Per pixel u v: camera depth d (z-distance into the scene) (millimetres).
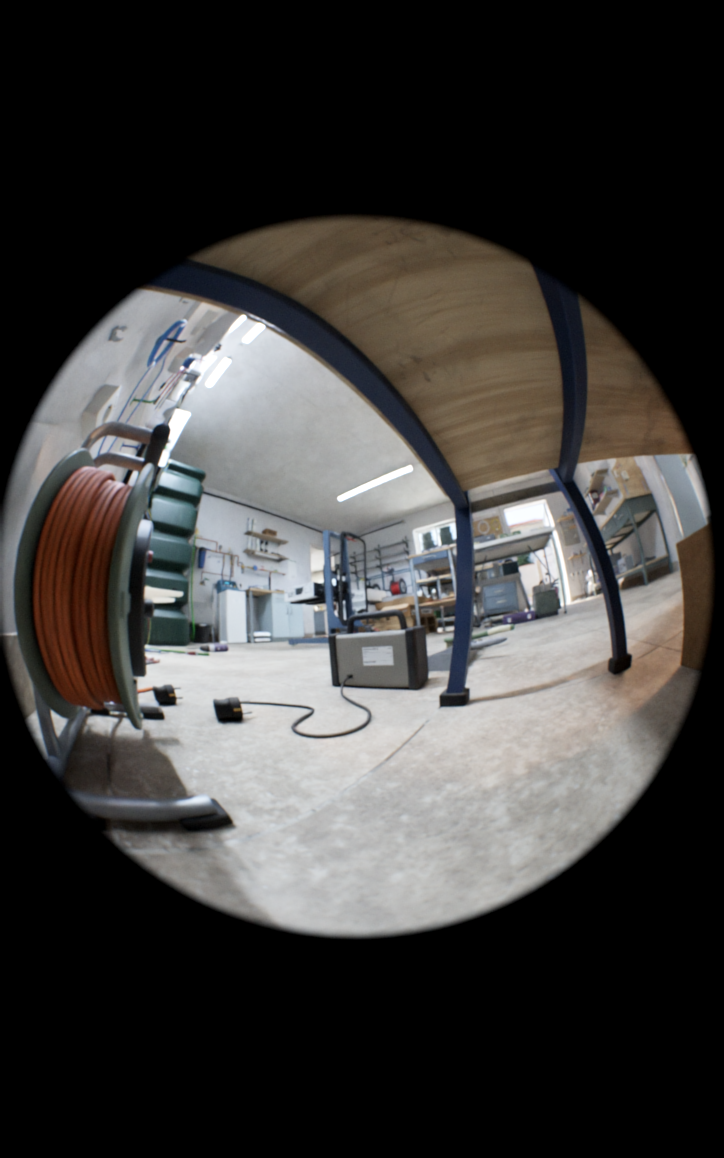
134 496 89
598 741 61
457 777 124
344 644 532
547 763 86
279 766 165
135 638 110
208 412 1883
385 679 468
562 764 71
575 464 179
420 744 202
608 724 68
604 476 1603
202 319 224
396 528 5471
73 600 52
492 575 3491
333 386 1958
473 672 480
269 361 1463
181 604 1777
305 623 4698
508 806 63
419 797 109
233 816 73
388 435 2825
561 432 159
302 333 80
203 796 70
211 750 168
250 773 142
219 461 2826
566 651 378
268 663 975
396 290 53
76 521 53
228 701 277
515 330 58
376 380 126
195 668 687
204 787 97
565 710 150
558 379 87
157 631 1481
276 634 3490
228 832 53
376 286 51
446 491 287
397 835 69
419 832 68
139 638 113
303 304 64
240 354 1256
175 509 1782
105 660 72
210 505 3385
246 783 124
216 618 3208
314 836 70
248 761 165
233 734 225
